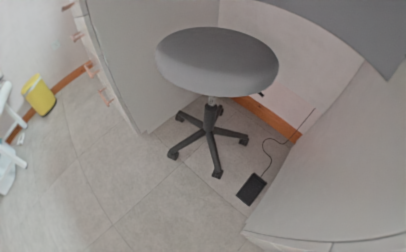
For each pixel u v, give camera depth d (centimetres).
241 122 81.0
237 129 78.2
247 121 81.6
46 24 47.2
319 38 31.5
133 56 40.0
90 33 24.2
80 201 51.3
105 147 68.6
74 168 60.0
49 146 65.1
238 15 47.0
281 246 20.7
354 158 16.3
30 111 74.9
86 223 46.0
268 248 31.4
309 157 39.2
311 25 30.5
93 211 50.0
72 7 23.0
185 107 85.3
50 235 35.9
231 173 64.9
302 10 5.6
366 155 13.2
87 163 62.6
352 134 20.4
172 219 52.8
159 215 53.3
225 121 80.8
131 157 66.7
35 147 62.9
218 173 59.1
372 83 16.7
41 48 57.1
